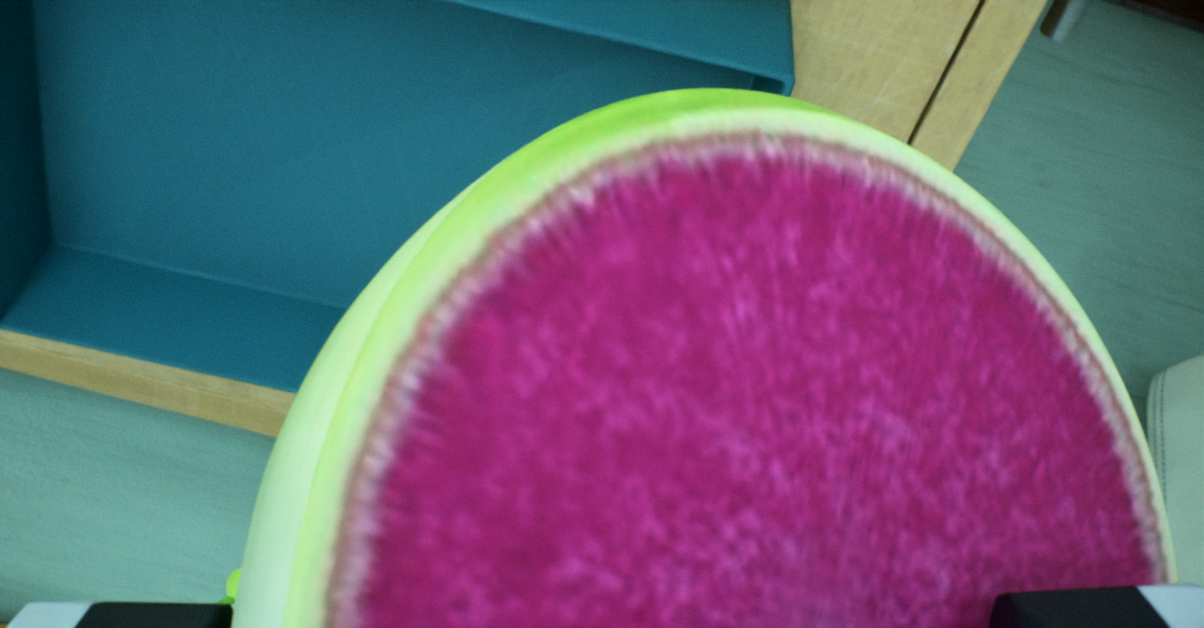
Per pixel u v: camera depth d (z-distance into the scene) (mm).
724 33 361
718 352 88
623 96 416
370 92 423
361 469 73
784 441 91
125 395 535
